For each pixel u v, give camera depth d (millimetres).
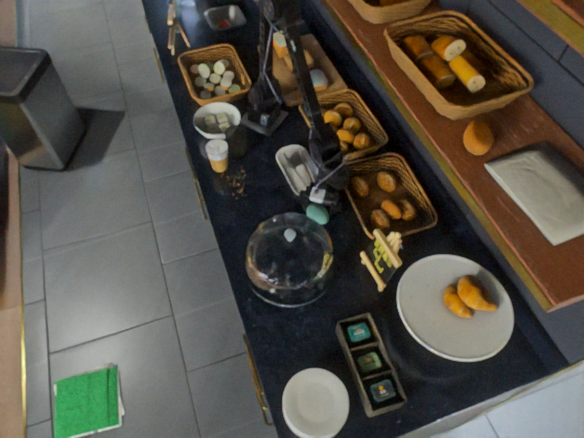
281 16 1175
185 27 2044
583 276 743
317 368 1174
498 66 1004
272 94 1536
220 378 2039
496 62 1004
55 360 2091
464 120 953
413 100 989
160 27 2045
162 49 1952
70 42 3489
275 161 1582
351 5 1203
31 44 3479
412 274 1215
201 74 1815
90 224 2522
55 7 3766
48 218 2547
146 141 2882
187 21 2071
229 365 2072
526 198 824
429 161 1482
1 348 2124
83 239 2467
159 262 2382
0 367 2073
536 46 948
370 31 1136
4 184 2688
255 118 1657
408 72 1013
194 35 2009
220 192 1505
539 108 972
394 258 1175
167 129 2942
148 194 2639
